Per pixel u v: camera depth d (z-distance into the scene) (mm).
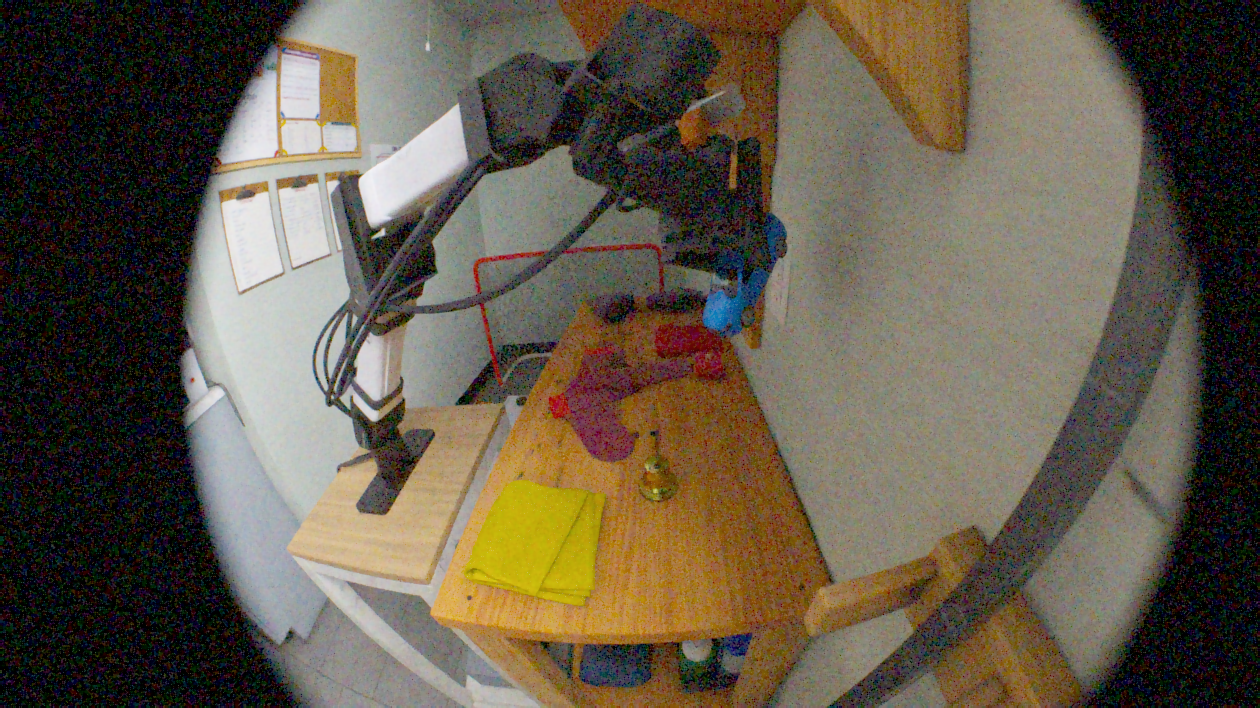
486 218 2198
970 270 171
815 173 373
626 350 891
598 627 306
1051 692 67
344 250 227
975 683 106
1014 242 134
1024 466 132
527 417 631
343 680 534
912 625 170
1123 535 67
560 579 339
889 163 236
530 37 1696
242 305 497
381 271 252
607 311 1022
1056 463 78
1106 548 74
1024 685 77
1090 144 76
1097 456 62
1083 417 69
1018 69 101
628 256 2459
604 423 618
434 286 1668
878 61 135
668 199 250
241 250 467
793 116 412
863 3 119
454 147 207
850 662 291
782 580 358
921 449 224
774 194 526
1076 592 84
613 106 186
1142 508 60
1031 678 77
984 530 155
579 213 2284
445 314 1792
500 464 514
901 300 245
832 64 289
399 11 903
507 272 2391
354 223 222
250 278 517
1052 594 98
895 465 256
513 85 175
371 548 316
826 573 360
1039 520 82
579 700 508
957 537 158
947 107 144
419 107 1299
